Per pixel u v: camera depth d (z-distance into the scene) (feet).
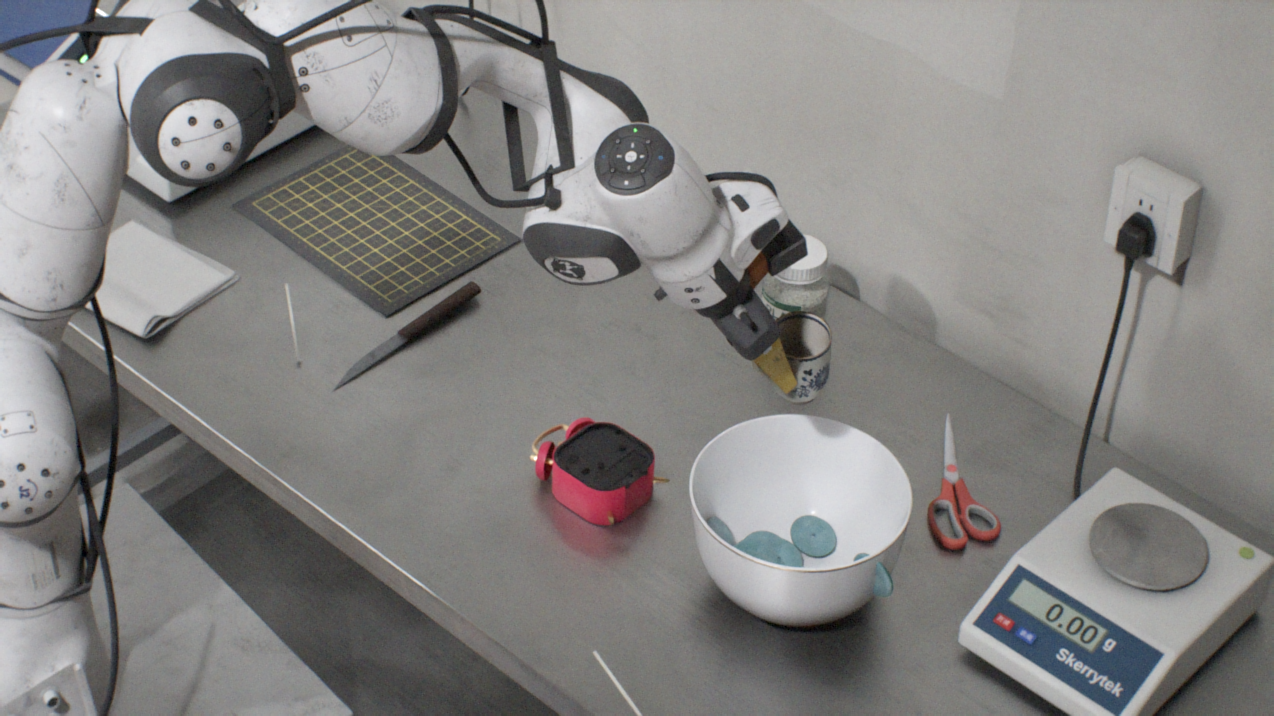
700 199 7.102
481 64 7.052
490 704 10.935
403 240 9.870
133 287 9.554
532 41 7.234
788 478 8.558
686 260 7.209
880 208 9.523
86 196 6.631
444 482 8.744
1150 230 8.413
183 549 8.251
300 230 9.903
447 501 8.665
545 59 7.236
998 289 9.252
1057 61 8.625
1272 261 8.311
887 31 9.136
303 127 10.395
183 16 6.598
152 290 9.547
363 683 11.012
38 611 7.298
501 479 8.766
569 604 8.277
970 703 7.972
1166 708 7.980
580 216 7.126
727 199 7.403
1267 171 8.181
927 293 9.525
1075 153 8.731
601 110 7.309
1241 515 8.846
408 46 6.780
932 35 8.987
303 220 9.958
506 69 7.158
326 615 11.344
